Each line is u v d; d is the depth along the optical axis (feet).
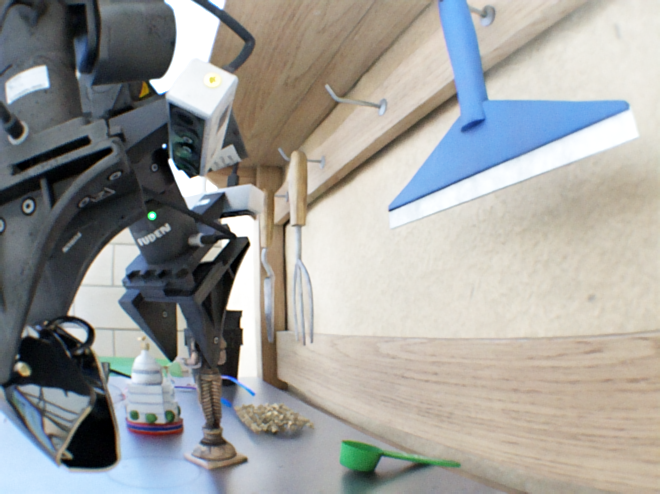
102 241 0.739
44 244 0.479
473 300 1.319
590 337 0.778
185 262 1.100
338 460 1.194
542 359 0.903
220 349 1.245
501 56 1.103
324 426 1.638
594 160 0.874
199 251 1.153
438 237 1.515
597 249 0.871
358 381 1.841
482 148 0.913
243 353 4.951
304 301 2.886
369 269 2.017
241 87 2.146
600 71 0.821
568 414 0.799
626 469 0.606
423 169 1.123
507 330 1.162
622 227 0.799
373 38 1.754
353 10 1.553
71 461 0.477
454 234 1.427
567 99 0.940
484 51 1.101
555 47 0.953
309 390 2.438
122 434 1.362
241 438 1.452
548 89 1.001
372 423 1.914
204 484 0.965
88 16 0.659
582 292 0.911
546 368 0.887
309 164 2.542
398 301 1.761
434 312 1.520
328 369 2.173
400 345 1.531
